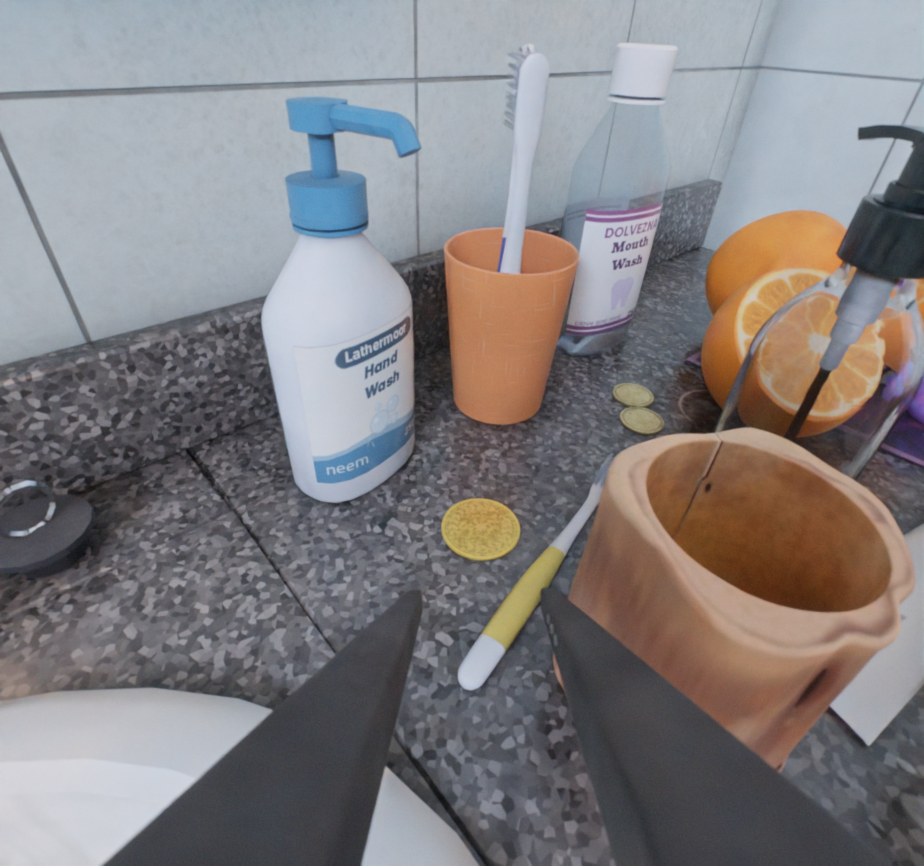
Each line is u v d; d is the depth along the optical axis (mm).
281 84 256
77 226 230
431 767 177
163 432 282
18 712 174
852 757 184
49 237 225
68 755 165
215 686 195
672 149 504
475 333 288
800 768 180
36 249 224
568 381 369
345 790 69
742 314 295
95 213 232
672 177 528
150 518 258
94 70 209
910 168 175
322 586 231
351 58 271
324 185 195
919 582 219
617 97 314
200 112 239
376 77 284
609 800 76
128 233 243
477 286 269
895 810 172
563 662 117
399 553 246
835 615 118
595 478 281
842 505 151
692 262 566
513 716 190
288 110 187
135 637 209
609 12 370
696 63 464
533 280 262
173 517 259
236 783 69
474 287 270
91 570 233
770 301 298
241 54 239
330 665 106
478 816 166
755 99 552
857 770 180
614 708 86
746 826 60
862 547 144
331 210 198
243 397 304
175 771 163
